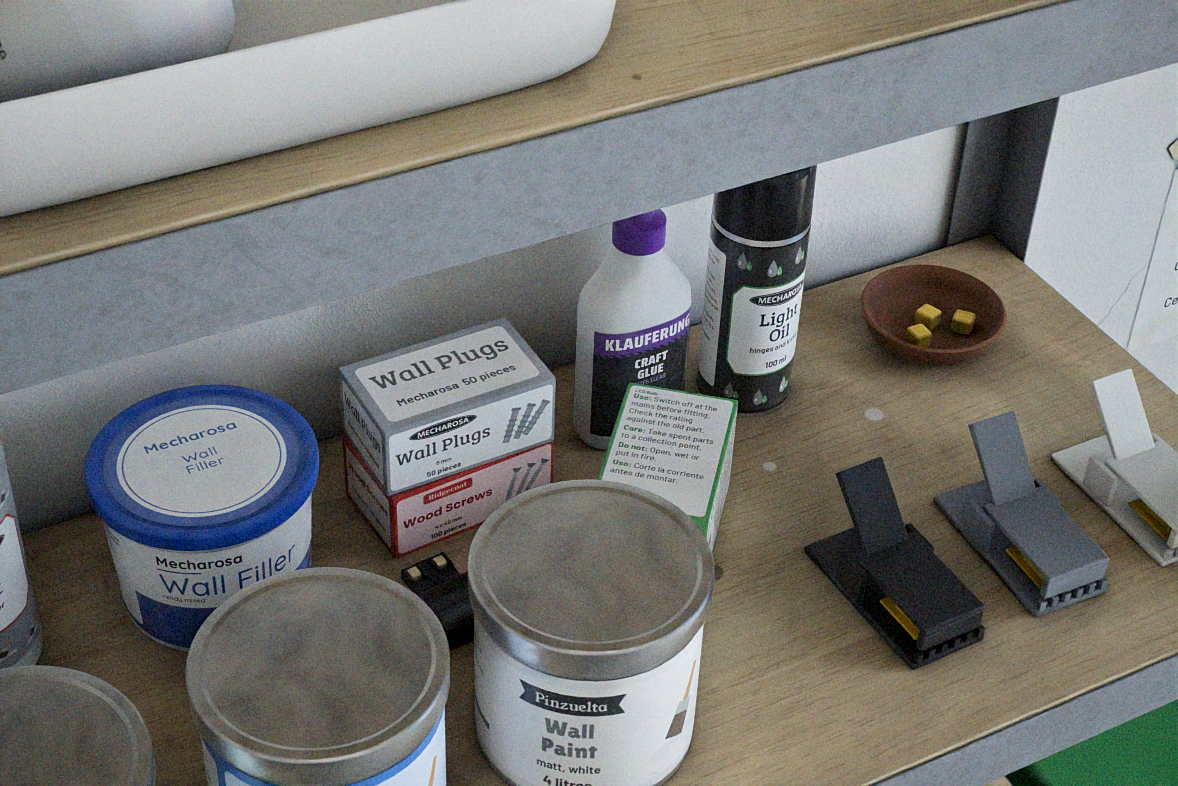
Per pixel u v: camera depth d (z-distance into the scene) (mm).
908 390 1183
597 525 922
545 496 936
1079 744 1583
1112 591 1058
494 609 876
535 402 1044
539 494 935
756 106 644
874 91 667
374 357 1049
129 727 818
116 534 961
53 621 1016
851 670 1008
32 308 555
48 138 549
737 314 1113
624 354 1084
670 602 885
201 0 572
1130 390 1106
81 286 558
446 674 847
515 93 625
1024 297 1260
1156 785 1554
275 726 822
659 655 872
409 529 1050
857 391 1181
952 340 1213
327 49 575
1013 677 1007
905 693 997
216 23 579
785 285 1102
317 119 590
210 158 580
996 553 1070
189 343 1054
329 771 812
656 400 1072
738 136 648
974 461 1136
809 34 660
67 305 560
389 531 1051
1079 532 1052
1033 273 1280
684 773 952
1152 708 1047
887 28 665
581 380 1107
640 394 1075
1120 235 1401
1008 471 1071
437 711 840
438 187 600
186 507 953
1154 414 1174
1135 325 1476
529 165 612
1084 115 1303
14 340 558
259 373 1090
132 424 999
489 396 1027
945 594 1013
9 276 545
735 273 1097
